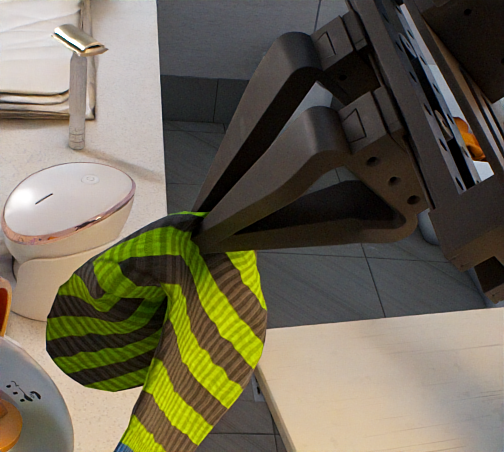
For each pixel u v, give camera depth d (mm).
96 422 491
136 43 878
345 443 570
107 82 804
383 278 2160
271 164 274
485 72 250
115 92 790
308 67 272
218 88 2595
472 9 230
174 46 2504
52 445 377
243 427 1751
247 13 2444
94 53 639
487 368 637
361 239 290
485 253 224
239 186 289
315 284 2116
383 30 265
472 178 255
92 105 762
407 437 578
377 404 599
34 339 537
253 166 284
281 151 270
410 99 248
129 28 907
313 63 273
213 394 369
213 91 2601
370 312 2056
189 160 2494
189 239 314
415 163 243
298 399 596
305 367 620
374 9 271
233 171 301
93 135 727
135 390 512
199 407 368
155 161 704
